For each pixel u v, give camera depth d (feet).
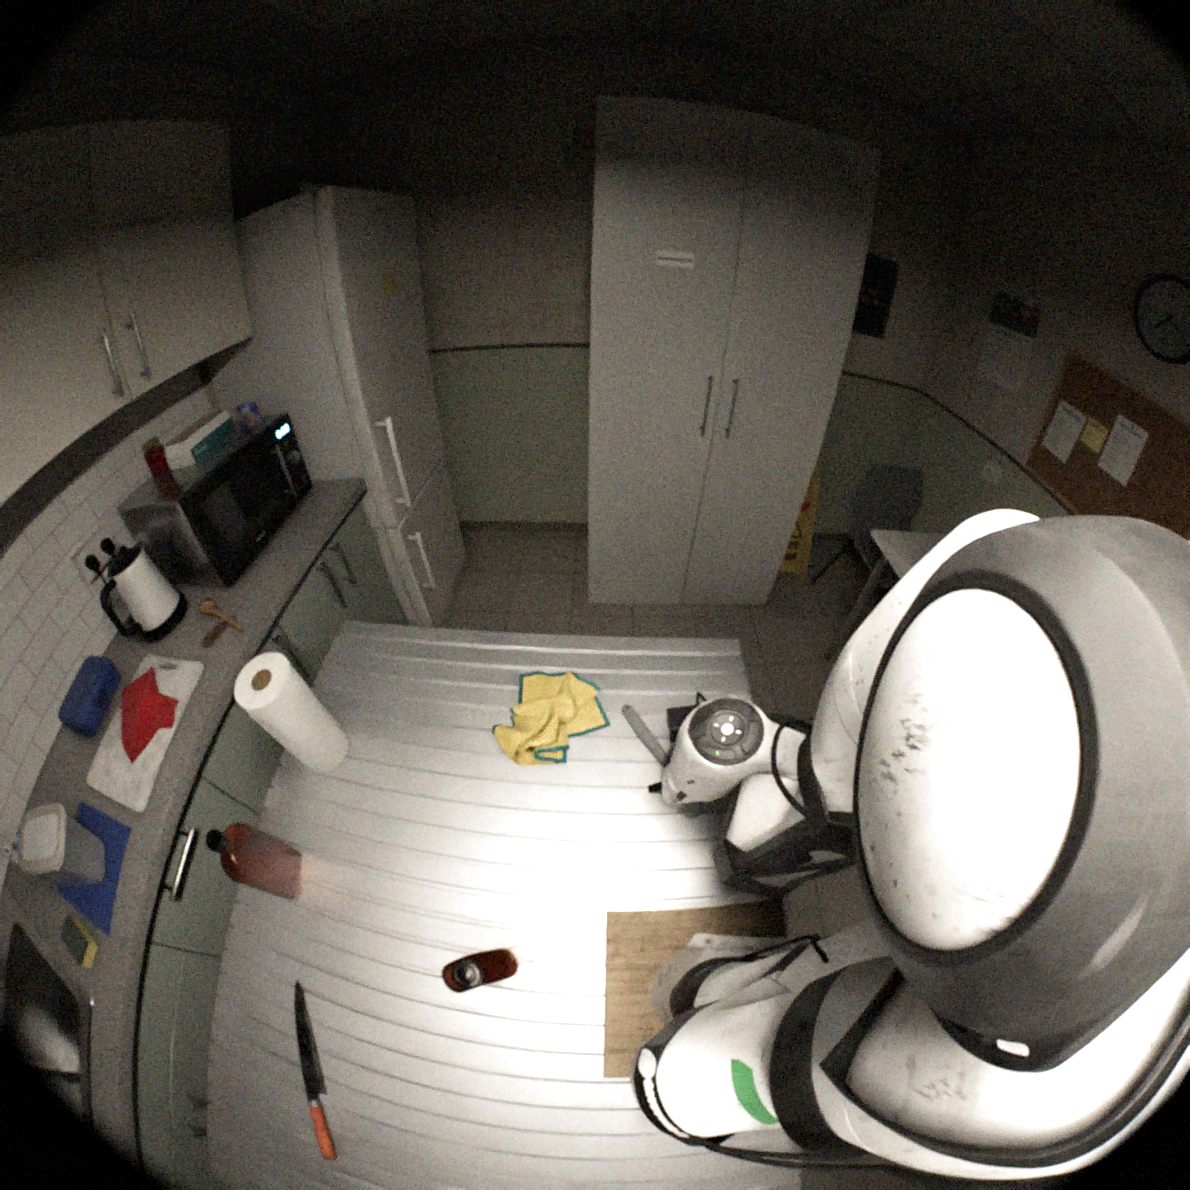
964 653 0.174
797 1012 0.400
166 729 1.734
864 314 5.425
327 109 2.956
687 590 6.788
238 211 2.294
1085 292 2.300
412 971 1.301
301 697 1.792
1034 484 3.859
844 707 0.660
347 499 3.869
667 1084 0.433
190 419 3.082
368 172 3.880
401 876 1.703
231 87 1.431
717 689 2.680
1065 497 3.309
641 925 1.570
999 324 3.955
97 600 2.016
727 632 6.615
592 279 3.800
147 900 0.953
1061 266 2.507
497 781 2.194
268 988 0.987
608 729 2.450
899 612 0.541
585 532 8.431
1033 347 3.445
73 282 0.820
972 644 0.171
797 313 3.951
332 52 1.862
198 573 2.669
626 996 1.292
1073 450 3.097
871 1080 0.173
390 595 5.187
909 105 2.782
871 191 2.872
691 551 6.254
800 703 5.610
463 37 2.399
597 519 5.865
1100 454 2.684
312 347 3.203
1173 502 1.725
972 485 5.114
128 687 1.859
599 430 4.987
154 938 0.897
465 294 5.413
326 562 3.717
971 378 4.815
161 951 0.890
